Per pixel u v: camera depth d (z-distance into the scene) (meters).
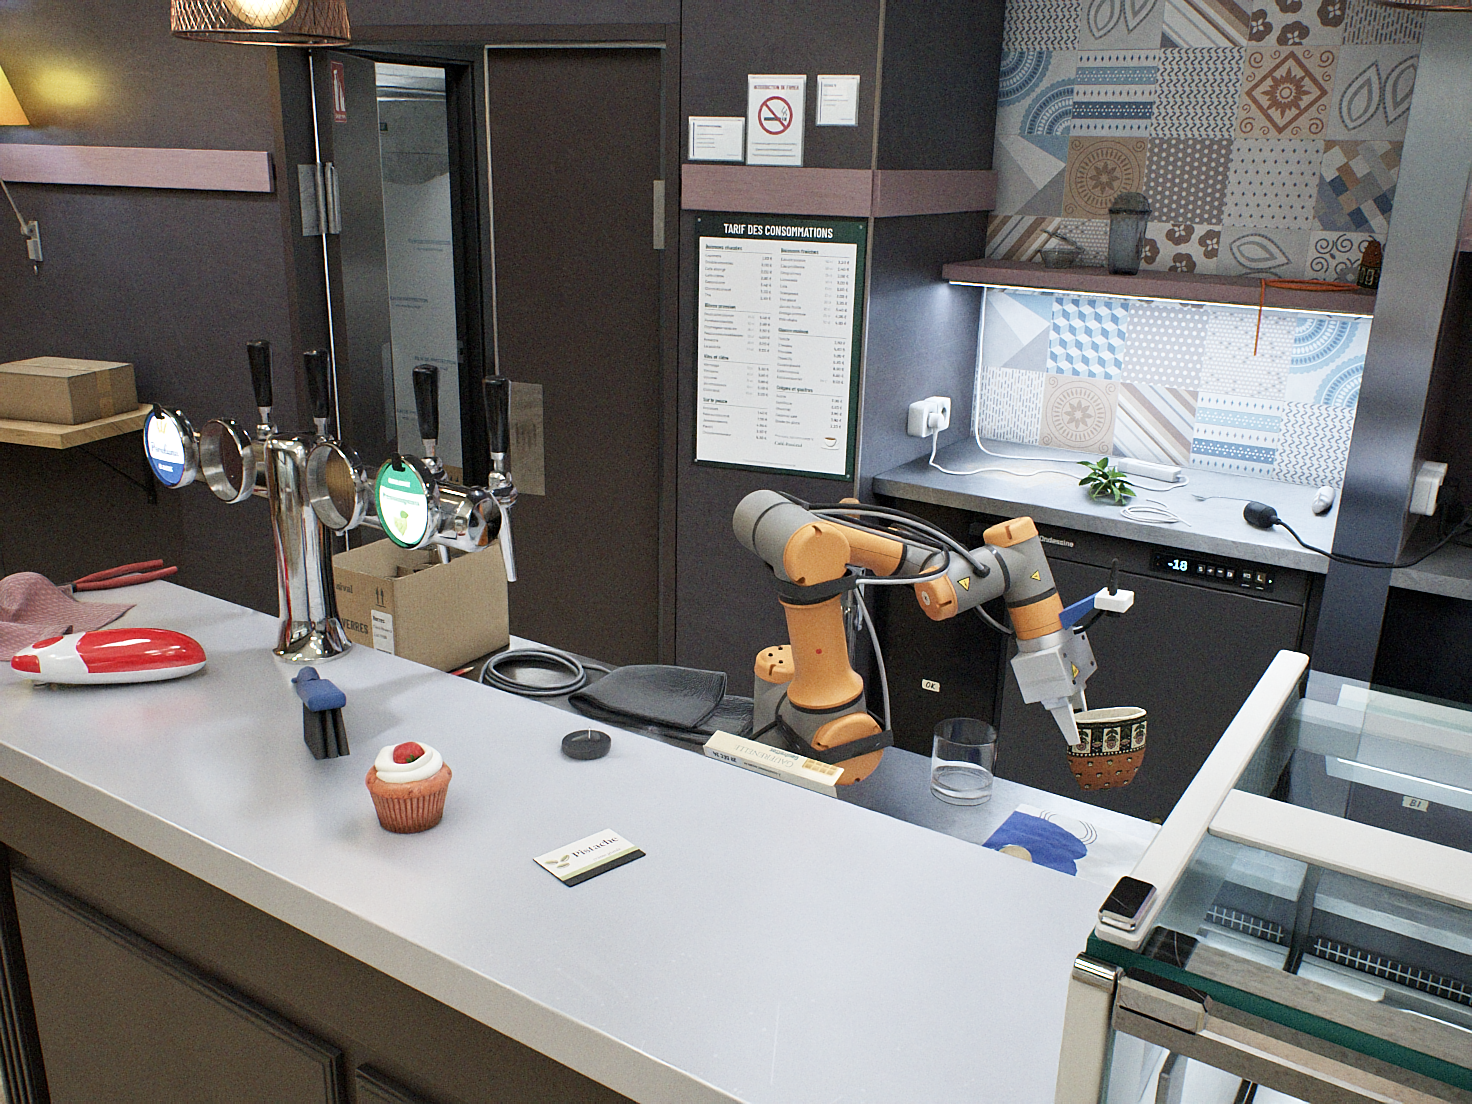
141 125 3.365
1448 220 2.280
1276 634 2.660
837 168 2.802
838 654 1.446
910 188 2.901
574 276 3.182
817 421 2.981
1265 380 3.074
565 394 3.285
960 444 3.429
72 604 1.617
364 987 1.164
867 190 2.777
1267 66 2.904
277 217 3.309
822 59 2.746
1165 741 2.854
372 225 3.731
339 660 1.491
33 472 3.850
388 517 1.335
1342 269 2.923
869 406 2.976
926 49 2.876
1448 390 2.832
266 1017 1.329
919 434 3.165
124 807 1.166
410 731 1.316
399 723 1.334
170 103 3.316
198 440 1.549
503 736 1.311
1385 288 2.361
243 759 1.248
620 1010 0.899
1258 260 3.016
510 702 1.391
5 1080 1.729
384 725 1.328
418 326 5.277
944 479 3.054
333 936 1.029
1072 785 3.008
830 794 1.345
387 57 4.304
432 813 1.126
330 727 1.169
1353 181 2.867
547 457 3.357
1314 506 2.807
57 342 3.673
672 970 0.944
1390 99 2.788
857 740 1.458
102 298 3.573
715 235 2.932
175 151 3.332
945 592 1.470
